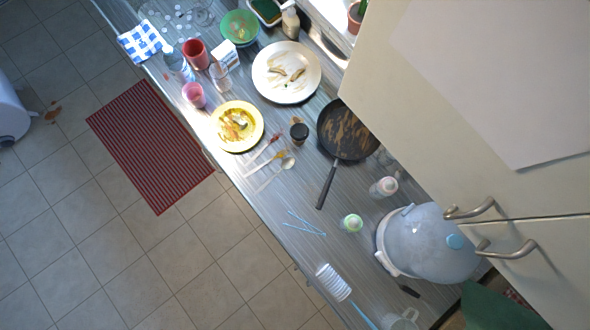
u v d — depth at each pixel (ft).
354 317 3.316
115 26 4.118
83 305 6.046
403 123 1.612
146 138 6.825
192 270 6.211
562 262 1.310
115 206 6.493
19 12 7.549
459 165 1.449
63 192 6.552
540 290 1.580
